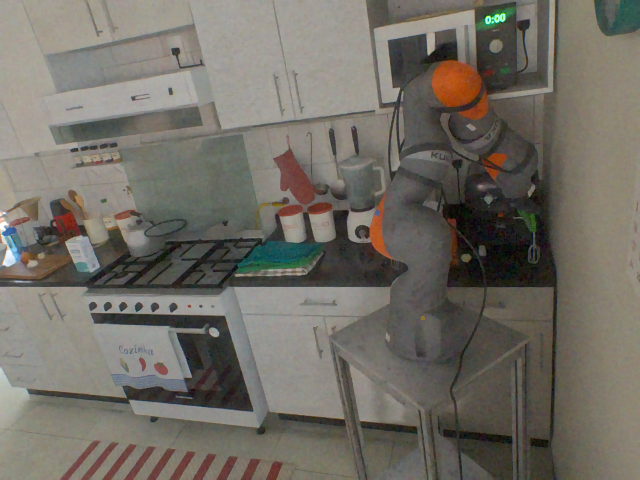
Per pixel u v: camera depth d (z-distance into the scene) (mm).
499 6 1525
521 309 1762
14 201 3122
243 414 2349
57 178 2915
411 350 1421
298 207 2313
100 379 2719
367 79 1798
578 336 1295
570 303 1414
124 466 2417
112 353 2316
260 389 2380
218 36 1895
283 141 2370
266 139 2393
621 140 807
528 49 1875
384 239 1346
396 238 1313
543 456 2057
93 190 2872
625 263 807
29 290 2556
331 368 2166
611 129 871
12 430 2833
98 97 2043
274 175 2468
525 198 1623
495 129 1415
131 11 1956
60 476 2438
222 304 2073
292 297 2053
